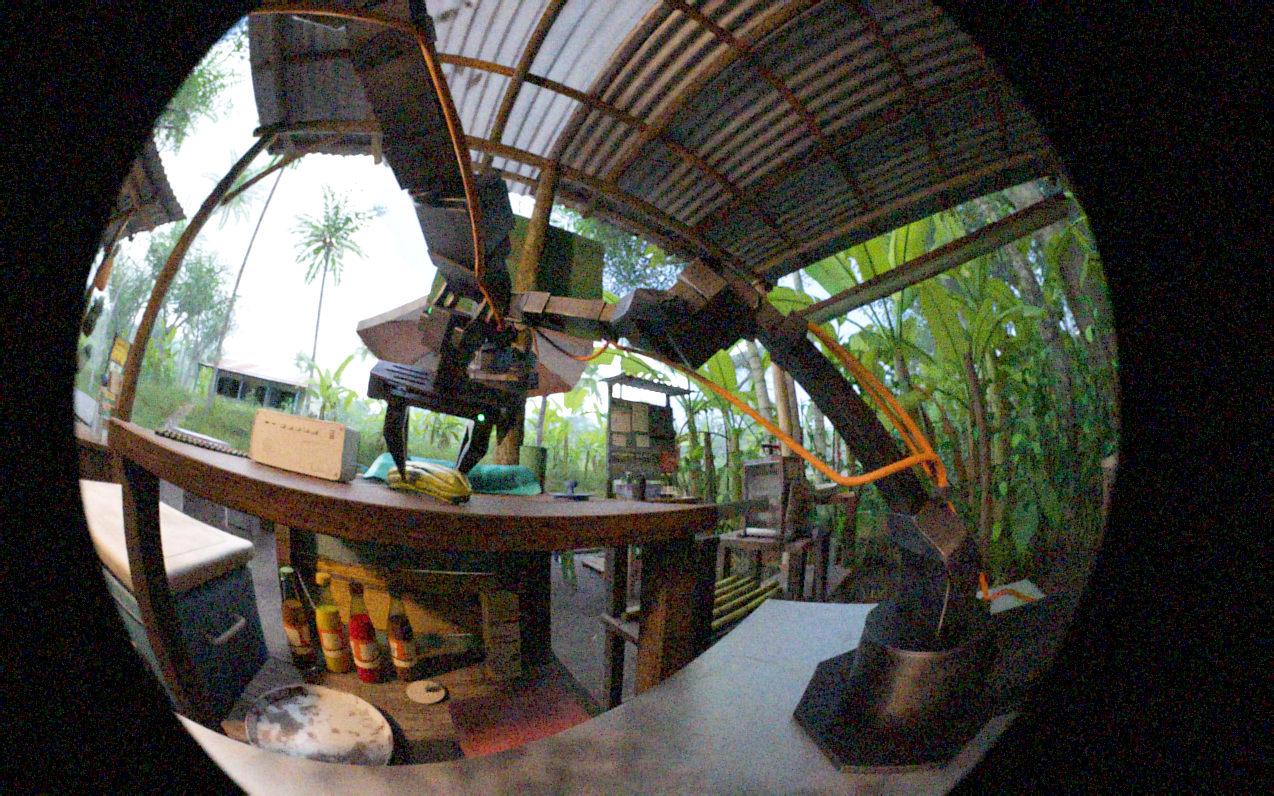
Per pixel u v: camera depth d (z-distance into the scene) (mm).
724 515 735
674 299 221
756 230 1533
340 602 442
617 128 1000
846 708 92
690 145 1035
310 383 8407
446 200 142
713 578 486
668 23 444
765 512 895
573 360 2619
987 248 444
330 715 159
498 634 482
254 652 168
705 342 258
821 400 190
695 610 464
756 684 179
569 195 1409
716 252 1609
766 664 209
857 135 607
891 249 1806
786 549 707
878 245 1585
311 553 439
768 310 208
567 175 1149
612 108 866
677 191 1346
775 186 1160
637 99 834
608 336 317
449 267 199
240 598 202
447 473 250
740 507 775
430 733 231
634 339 286
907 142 506
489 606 491
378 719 208
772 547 750
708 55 560
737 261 1679
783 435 186
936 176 542
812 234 1407
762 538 843
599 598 2043
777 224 1419
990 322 1159
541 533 225
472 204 115
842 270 1981
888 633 103
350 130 644
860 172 842
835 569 992
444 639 546
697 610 460
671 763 100
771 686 169
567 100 846
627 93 804
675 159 1134
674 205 1462
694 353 264
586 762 106
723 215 1370
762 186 1113
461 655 517
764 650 239
